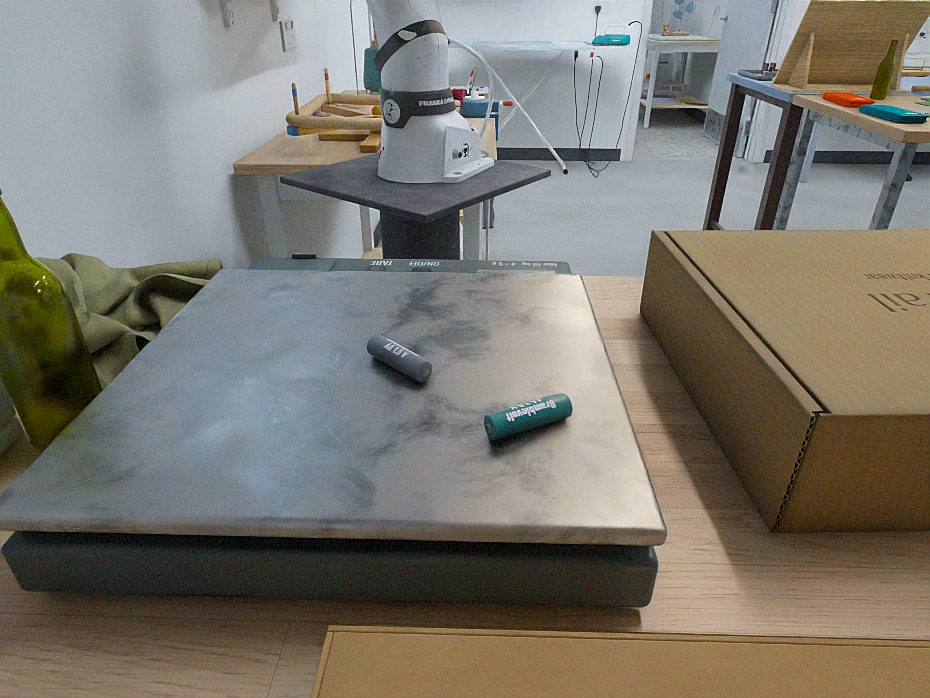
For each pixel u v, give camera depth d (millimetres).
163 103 1082
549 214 3755
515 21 4495
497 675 157
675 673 157
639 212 3797
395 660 160
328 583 299
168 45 1096
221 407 356
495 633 167
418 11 958
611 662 160
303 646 293
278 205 1413
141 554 293
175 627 301
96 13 893
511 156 4975
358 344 421
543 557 290
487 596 300
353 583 298
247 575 297
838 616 308
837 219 3694
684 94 6669
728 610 311
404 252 1077
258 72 1530
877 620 306
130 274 574
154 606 311
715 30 6217
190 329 439
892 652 163
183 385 376
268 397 365
